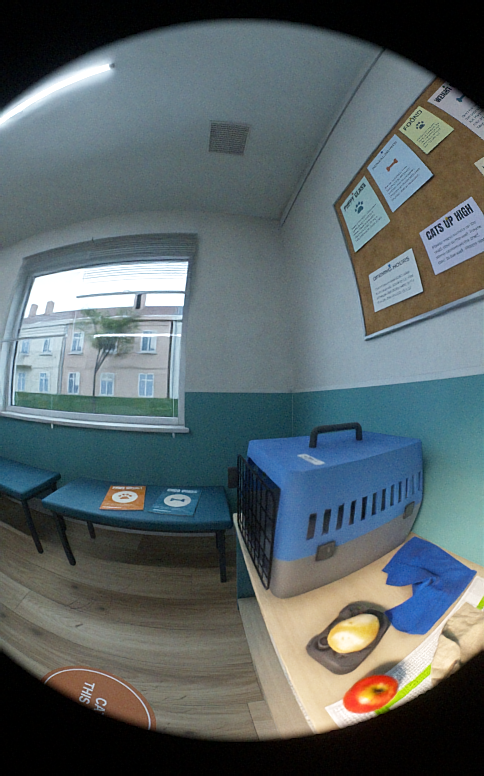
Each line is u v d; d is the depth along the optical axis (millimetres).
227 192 1177
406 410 484
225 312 1311
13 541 483
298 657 109
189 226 1327
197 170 950
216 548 1015
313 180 853
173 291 1200
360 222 578
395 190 367
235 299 1331
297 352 1271
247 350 1313
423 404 425
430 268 352
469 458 263
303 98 367
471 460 256
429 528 314
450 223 242
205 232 1344
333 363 884
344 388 800
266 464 375
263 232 1433
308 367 1126
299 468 298
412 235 378
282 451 408
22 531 611
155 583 653
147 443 1150
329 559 266
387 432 553
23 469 783
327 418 920
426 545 279
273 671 188
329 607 207
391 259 484
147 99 323
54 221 1027
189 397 1222
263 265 1397
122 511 705
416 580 180
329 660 83
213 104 443
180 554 924
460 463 285
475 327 262
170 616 464
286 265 1409
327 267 883
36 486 680
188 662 240
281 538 265
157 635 344
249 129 630
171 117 495
